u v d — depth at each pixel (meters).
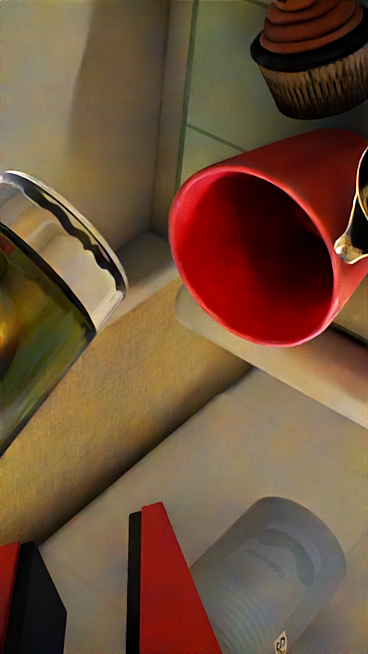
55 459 0.894
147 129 0.765
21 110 0.645
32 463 0.866
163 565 0.131
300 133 0.632
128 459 1.009
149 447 1.035
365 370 0.667
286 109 0.564
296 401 1.050
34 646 0.132
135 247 0.811
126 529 0.908
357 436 1.020
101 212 0.765
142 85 0.736
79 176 0.724
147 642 0.119
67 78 0.667
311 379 0.676
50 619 0.142
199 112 0.672
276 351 0.686
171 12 0.722
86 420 0.908
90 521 0.912
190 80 0.665
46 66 0.646
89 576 0.868
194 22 0.642
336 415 1.040
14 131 0.649
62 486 0.926
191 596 0.124
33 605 0.137
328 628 0.850
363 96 0.554
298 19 0.533
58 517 0.946
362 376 0.663
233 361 1.107
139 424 0.994
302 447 1.002
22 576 0.138
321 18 0.531
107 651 0.816
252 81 0.636
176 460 0.975
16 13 0.604
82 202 0.740
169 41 0.735
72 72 0.668
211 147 0.680
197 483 0.956
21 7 0.606
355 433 1.023
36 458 0.868
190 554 0.894
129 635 0.123
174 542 0.134
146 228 0.826
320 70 0.535
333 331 0.695
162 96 0.763
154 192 0.812
